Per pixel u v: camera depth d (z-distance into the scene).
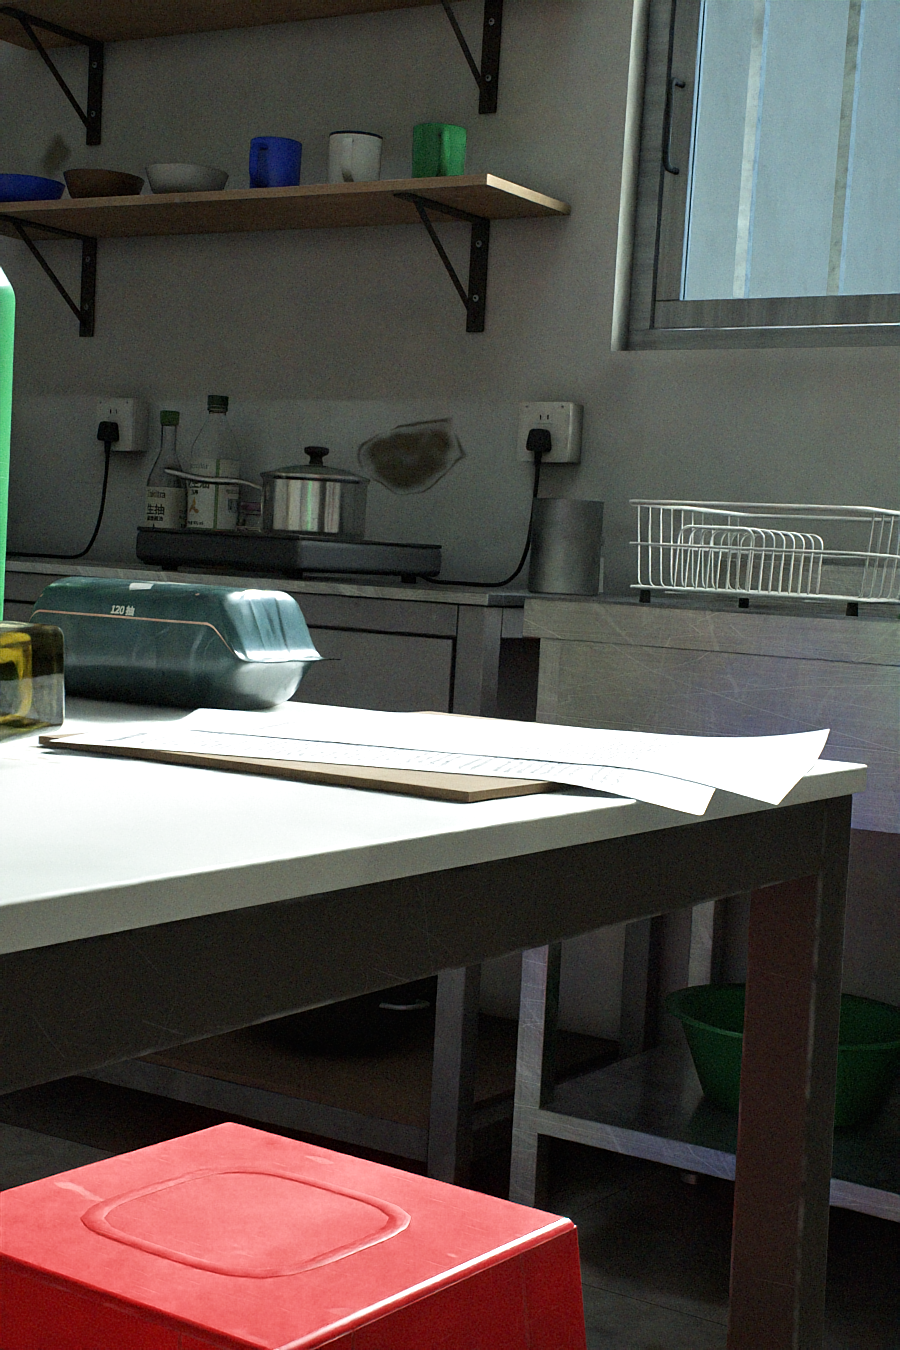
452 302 3.045
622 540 2.891
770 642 2.175
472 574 3.031
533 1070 2.369
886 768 2.113
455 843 0.724
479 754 0.945
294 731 1.009
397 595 2.441
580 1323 1.203
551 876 0.797
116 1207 1.177
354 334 3.145
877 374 2.682
